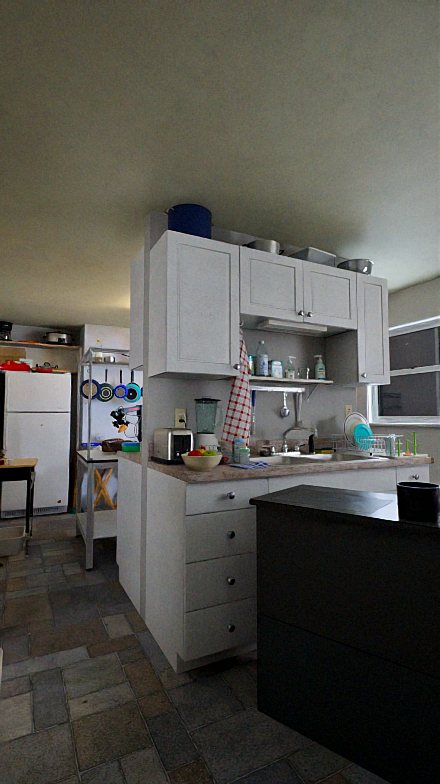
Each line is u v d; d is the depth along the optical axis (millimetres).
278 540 1565
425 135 1769
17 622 2268
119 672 1822
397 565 1288
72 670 1836
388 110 1625
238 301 2286
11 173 2043
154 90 1526
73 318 5016
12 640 2084
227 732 1474
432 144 1827
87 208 2384
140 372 5596
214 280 2223
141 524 2380
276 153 1889
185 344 2121
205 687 1720
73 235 2737
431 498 1267
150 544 2212
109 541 3757
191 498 1788
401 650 1268
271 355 2755
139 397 5282
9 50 1360
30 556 3350
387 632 1297
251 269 2343
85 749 1399
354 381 2715
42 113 1641
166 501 1998
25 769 1319
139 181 2112
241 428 2294
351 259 2834
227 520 1864
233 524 1877
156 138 1788
